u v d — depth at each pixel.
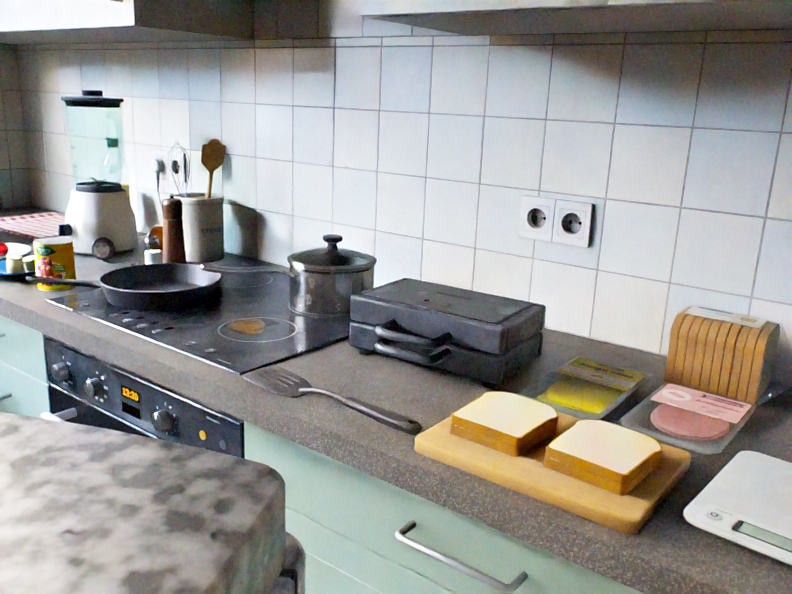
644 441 0.850
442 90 1.447
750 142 1.126
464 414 0.904
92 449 0.740
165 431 1.252
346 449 0.927
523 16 1.050
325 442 0.949
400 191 1.558
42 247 1.491
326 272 1.371
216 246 1.833
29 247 1.912
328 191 1.685
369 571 1.003
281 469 1.078
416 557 0.943
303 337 1.278
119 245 1.851
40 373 1.502
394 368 1.164
